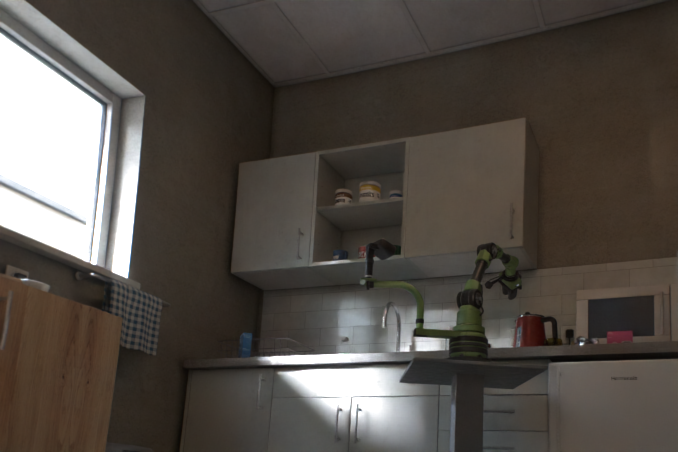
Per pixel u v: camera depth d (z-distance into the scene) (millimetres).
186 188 3556
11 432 2127
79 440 2343
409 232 3452
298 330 3961
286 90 4326
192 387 3437
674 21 3522
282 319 4014
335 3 3644
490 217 3309
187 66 3619
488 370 2461
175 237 3463
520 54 3792
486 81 3836
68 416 2306
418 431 2963
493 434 2842
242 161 4011
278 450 3193
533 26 3745
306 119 4231
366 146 3641
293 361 3211
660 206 3365
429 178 3469
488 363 2374
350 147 3676
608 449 2633
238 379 3349
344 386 3135
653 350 2645
